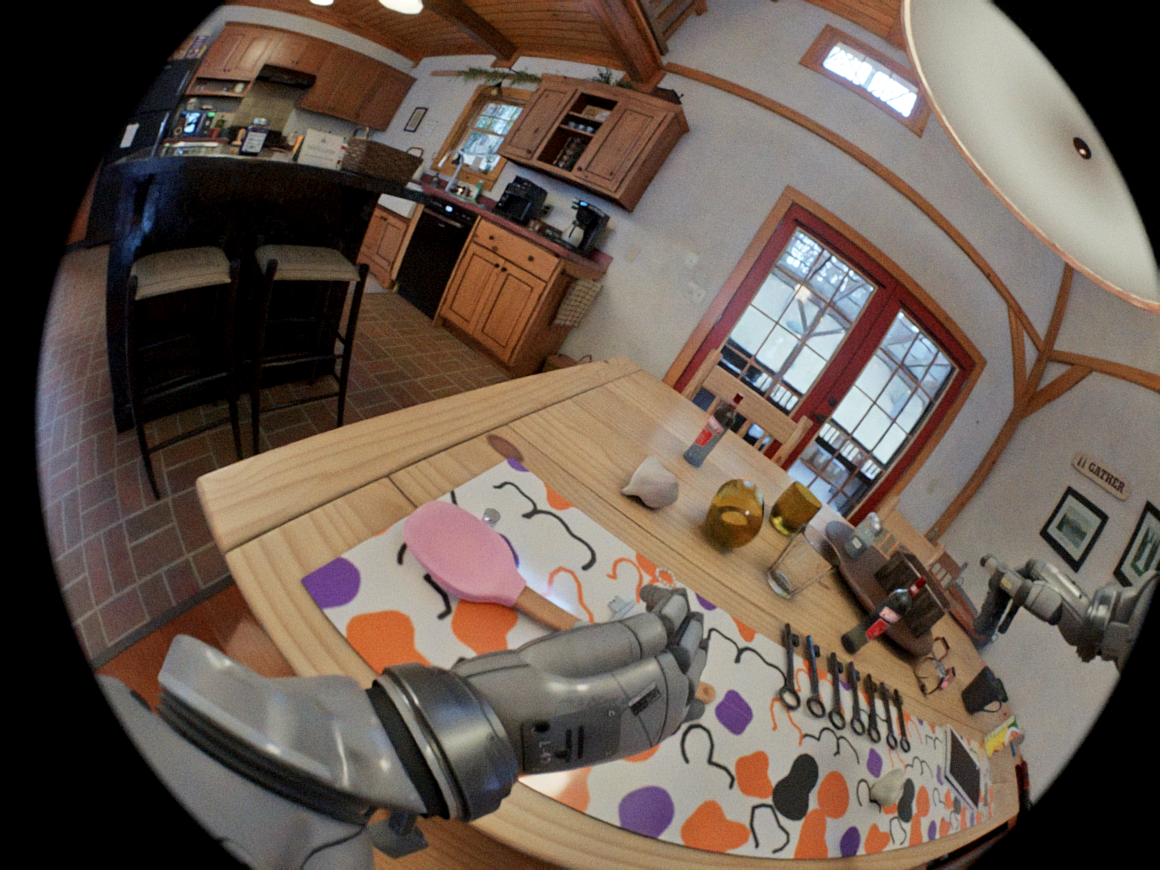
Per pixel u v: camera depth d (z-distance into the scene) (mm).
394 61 2202
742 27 1480
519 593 230
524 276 2036
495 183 2575
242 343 796
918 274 1693
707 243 2190
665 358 2493
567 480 411
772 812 139
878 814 121
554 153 2224
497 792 64
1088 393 702
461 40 2012
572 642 120
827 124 1607
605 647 121
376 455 279
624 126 1839
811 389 2184
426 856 139
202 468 616
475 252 2109
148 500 376
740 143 1895
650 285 2399
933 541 1174
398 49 2073
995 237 1281
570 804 123
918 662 429
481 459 359
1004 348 1485
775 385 2280
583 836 106
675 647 143
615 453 529
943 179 1357
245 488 166
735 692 251
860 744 220
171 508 446
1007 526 1252
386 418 323
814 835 112
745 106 1778
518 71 2193
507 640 209
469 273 2161
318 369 1274
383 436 302
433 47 2217
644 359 2546
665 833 117
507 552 254
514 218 2207
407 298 2493
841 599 504
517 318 2126
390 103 2536
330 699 59
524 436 439
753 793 157
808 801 150
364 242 2471
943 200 1421
